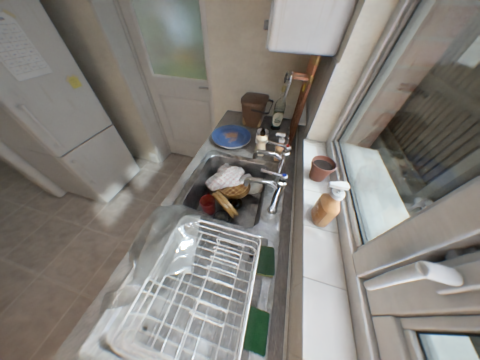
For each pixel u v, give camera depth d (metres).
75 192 1.814
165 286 0.533
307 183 0.631
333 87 0.650
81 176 1.465
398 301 0.281
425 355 0.243
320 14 0.571
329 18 0.572
